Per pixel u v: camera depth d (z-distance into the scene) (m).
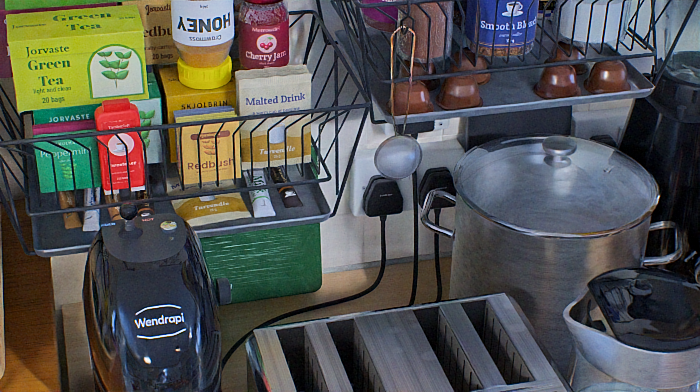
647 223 1.332
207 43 1.214
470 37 1.275
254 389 1.181
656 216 1.429
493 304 1.257
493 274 1.332
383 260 1.582
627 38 1.564
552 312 1.325
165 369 1.004
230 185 1.331
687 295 1.181
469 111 1.261
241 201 1.304
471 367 1.174
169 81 1.261
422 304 1.257
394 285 1.602
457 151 1.552
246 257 1.539
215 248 1.523
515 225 1.282
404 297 1.579
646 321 1.144
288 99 1.229
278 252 1.548
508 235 1.296
